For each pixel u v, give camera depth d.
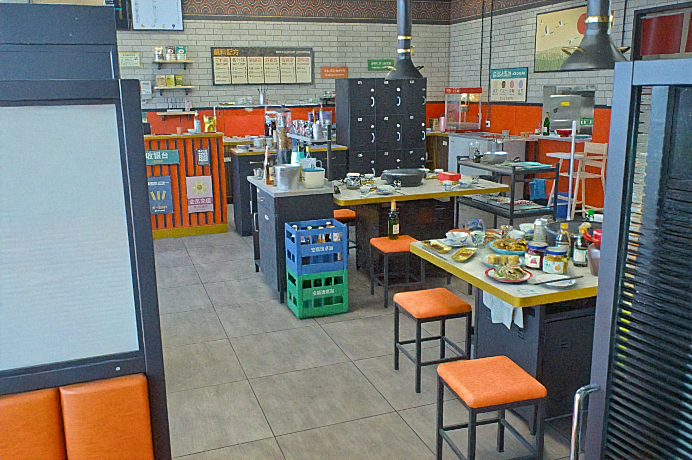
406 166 6.971
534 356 2.669
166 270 5.358
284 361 3.529
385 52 9.351
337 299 4.325
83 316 1.369
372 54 9.285
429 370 3.385
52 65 3.084
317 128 4.310
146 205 1.345
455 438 2.729
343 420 2.892
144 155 1.323
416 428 2.814
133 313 1.406
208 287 4.876
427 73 9.656
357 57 9.217
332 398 3.099
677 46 5.886
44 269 1.322
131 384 1.386
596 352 0.856
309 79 9.004
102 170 1.322
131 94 1.290
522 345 2.752
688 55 6.633
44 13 3.026
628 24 6.342
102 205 1.337
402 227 4.796
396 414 2.937
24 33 3.014
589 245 2.541
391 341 3.779
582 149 7.130
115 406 1.379
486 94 8.855
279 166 4.455
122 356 1.407
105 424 1.375
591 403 0.875
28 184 1.279
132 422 1.400
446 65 9.740
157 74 8.310
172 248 6.102
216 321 4.157
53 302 1.341
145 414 1.412
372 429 2.812
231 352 3.662
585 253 2.631
